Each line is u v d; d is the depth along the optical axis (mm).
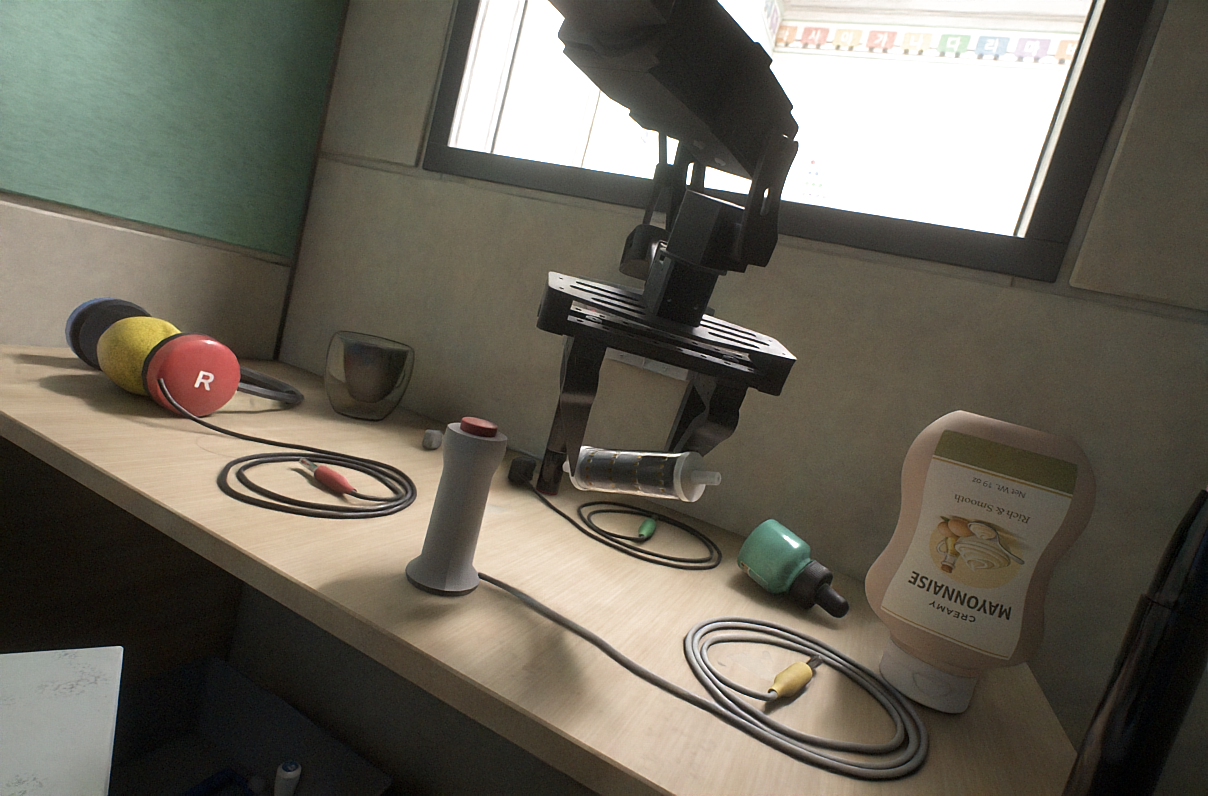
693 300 353
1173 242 516
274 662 954
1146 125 523
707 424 367
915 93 2827
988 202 2716
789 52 3047
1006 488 360
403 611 339
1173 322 517
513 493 595
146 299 762
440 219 819
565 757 275
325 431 635
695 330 352
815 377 631
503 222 780
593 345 353
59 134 643
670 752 282
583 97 1701
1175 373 517
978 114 2728
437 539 370
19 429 455
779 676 355
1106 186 535
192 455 479
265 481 467
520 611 373
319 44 864
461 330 807
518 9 867
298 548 378
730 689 348
